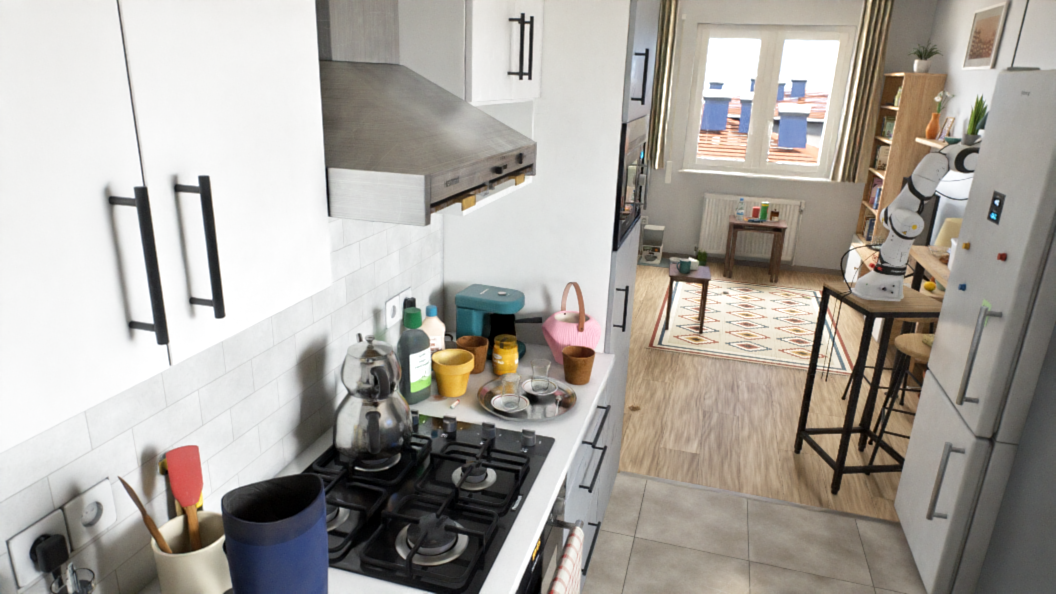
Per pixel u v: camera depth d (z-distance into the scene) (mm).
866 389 4182
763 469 3272
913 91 5380
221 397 1315
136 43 655
